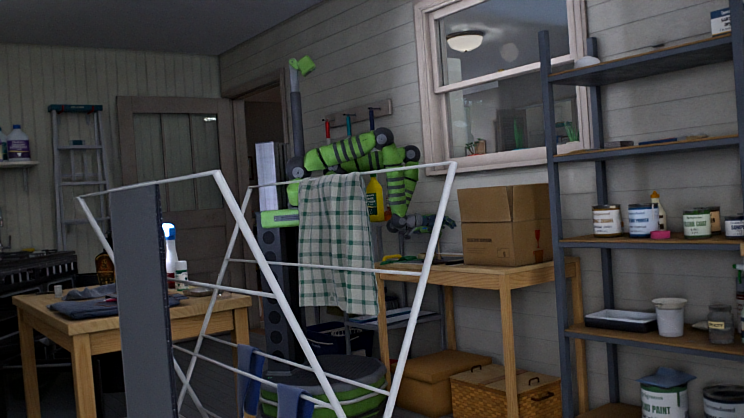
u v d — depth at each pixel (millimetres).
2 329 3393
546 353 3248
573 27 2991
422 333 3989
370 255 1528
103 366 3912
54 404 3014
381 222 3580
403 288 4069
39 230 5102
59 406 3012
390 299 4044
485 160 3576
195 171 5682
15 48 5033
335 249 1611
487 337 3562
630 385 2887
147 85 5624
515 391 2777
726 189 2501
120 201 1436
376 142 2981
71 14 4460
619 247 2488
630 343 2477
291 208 3068
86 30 4875
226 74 5897
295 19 4905
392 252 4168
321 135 4726
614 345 2916
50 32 4846
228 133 5861
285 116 5084
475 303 3615
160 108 5513
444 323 3822
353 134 4413
